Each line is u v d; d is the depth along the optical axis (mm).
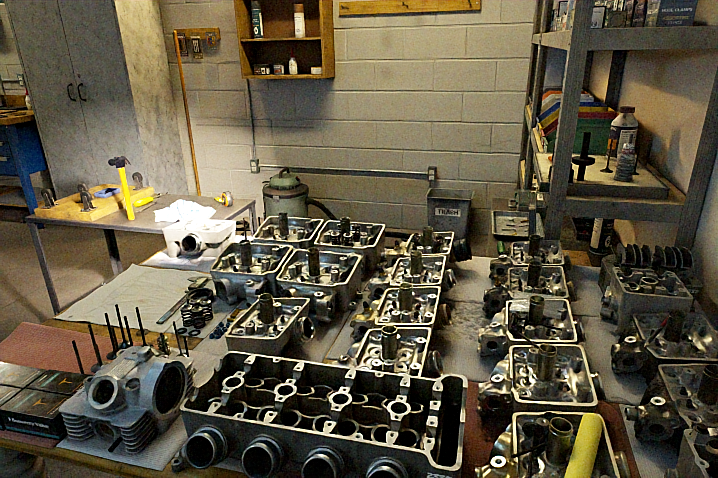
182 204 2153
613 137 1566
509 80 3188
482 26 3114
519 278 1174
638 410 755
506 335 939
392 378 766
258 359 820
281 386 745
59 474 1677
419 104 3399
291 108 3660
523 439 705
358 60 3403
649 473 707
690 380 801
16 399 816
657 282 1031
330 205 3871
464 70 3239
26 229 3964
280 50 3512
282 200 3498
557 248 1287
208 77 3746
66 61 3475
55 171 3877
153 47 3598
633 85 2002
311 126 3670
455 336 1044
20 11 3425
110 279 2665
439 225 3395
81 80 3501
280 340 923
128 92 3434
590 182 1358
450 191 3492
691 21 1176
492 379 817
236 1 3261
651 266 1182
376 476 671
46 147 3811
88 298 1237
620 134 1547
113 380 765
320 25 3166
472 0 3057
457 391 765
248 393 777
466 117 3346
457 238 3400
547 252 1307
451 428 790
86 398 793
